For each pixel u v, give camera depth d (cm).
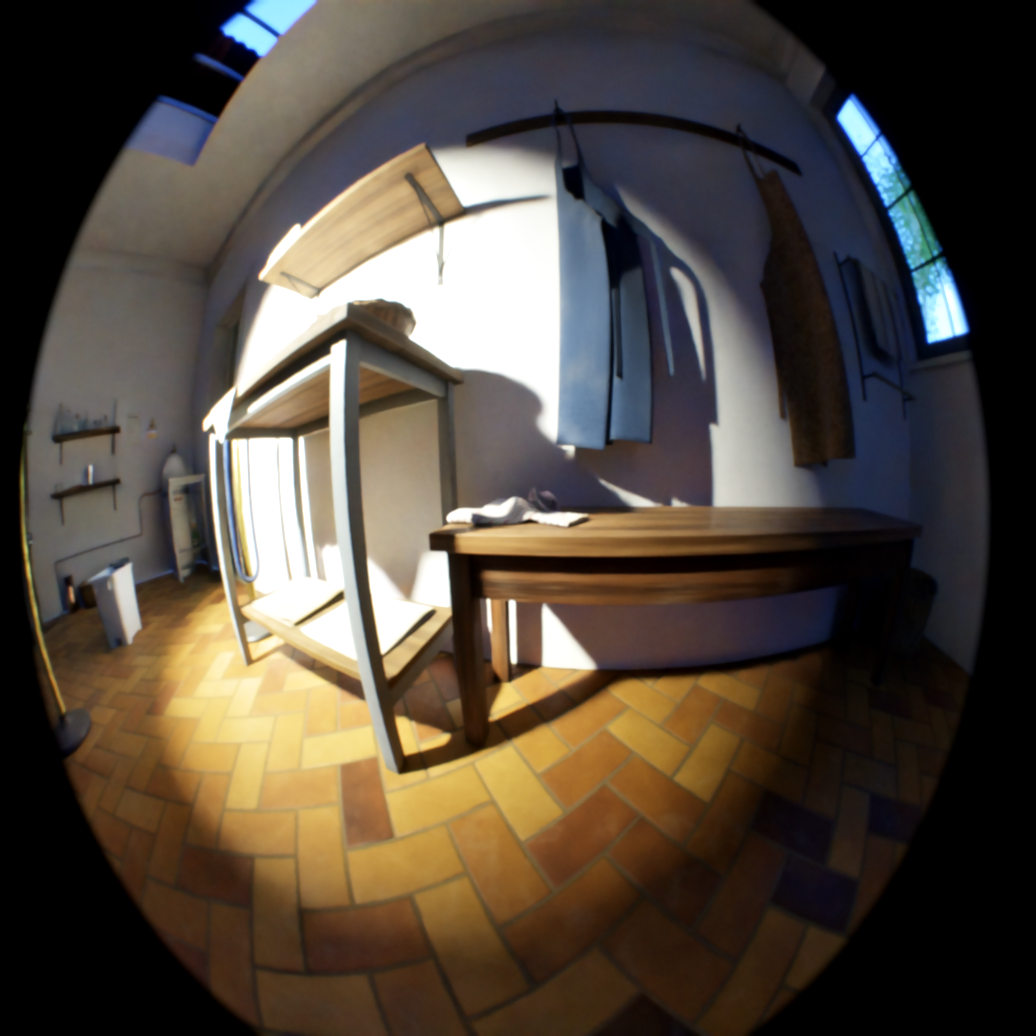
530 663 91.4
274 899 14.7
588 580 49.2
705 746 47.1
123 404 77.8
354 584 44.6
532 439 82.3
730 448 65.5
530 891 27.9
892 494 36.6
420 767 53.1
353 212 63.7
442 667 91.2
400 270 87.1
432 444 91.4
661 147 52.6
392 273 88.1
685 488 71.4
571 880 28.9
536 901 26.1
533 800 45.6
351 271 93.4
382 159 82.3
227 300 135.5
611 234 54.3
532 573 52.0
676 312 64.9
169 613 86.3
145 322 82.3
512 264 76.4
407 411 92.7
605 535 44.6
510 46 52.4
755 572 39.6
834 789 15.8
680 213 57.5
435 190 64.5
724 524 45.0
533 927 21.8
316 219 59.8
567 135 61.8
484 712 61.3
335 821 35.4
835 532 29.6
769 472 61.9
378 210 66.9
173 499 134.0
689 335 64.8
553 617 87.1
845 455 36.8
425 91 69.8
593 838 35.7
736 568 40.8
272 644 91.2
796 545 33.6
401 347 52.3
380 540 102.5
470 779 51.0
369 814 39.4
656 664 79.3
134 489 105.2
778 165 32.9
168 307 108.5
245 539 95.1
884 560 24.3
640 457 74.2
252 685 65.2
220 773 31.3
